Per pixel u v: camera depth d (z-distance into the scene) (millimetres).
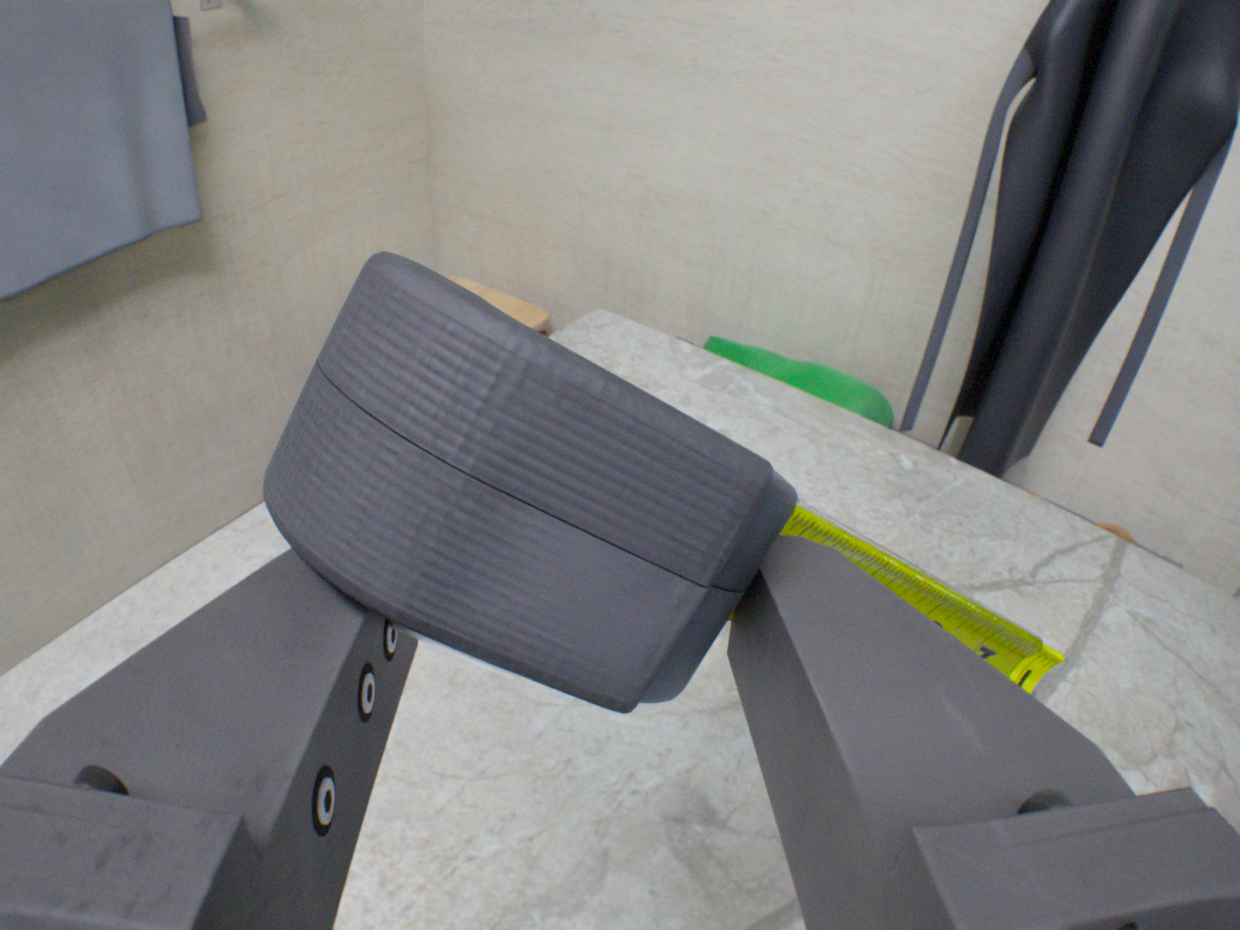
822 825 77
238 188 1133
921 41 796
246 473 1407
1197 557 867
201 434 1280
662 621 96
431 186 1492
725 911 326
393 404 86
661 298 1272
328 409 91
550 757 392
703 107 1036
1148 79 585
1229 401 753
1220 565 846
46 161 730
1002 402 801
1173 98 628
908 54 816
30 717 366
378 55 1232
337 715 81
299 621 91
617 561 92
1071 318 807
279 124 1139
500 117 1283
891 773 71
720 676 441
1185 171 665
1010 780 70
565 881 336
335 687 80
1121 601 494
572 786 379
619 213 1234
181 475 1274
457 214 1485
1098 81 614
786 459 613
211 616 90
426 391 85
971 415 1010
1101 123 623
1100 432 894
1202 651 453
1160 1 543
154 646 82
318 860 71
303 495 91
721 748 401
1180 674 437
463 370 85
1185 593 500
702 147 1073
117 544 1199
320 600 96
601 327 774
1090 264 707
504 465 87
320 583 101
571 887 334
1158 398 819
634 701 98
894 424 1107
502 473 87
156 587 462
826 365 1133
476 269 1534
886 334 1042
